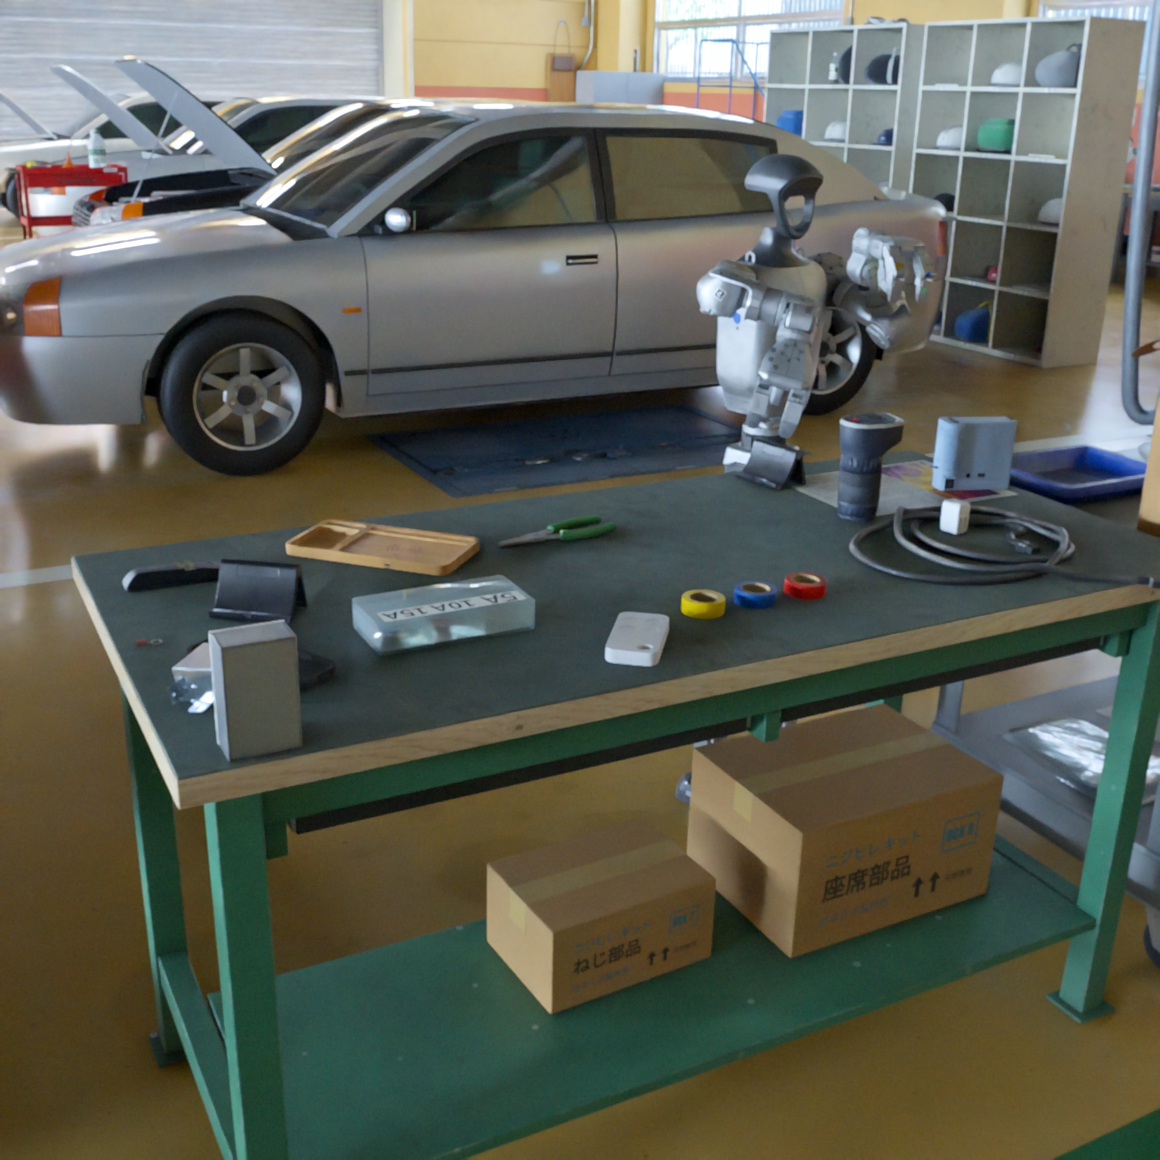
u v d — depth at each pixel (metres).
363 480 5.077
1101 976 2.163
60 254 4.997
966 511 1.992
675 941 1.946
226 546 1.871
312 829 1.436
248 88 18.188
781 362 2.140
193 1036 1.800
